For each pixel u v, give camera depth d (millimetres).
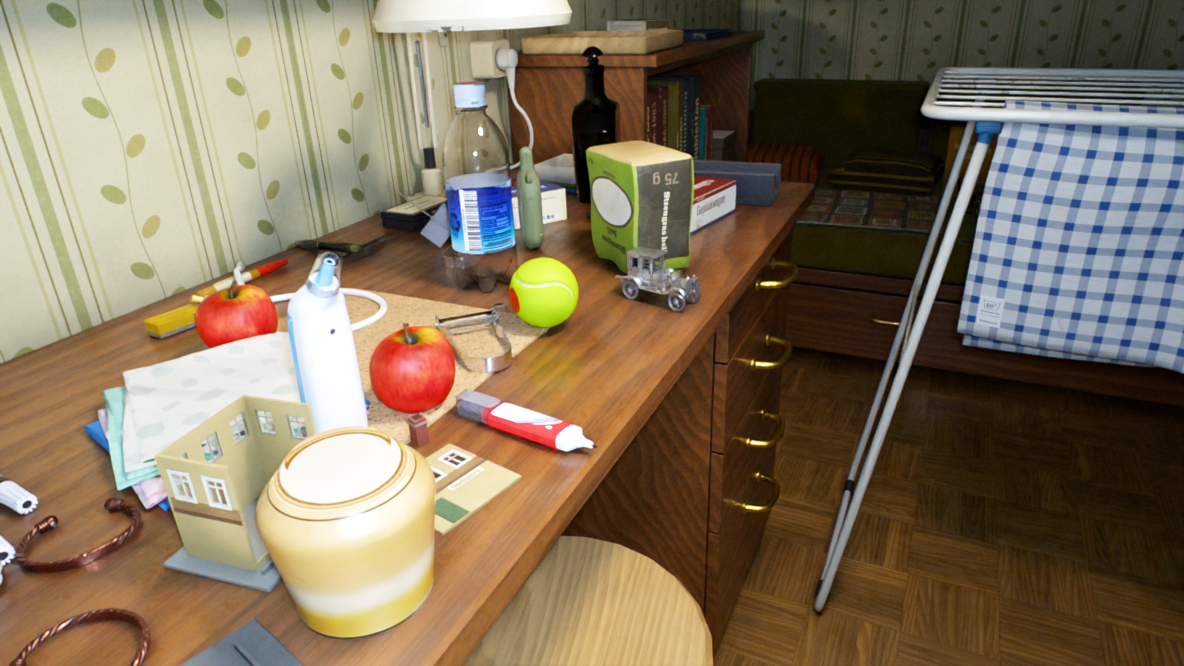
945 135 2513
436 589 415
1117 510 1594
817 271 2185
